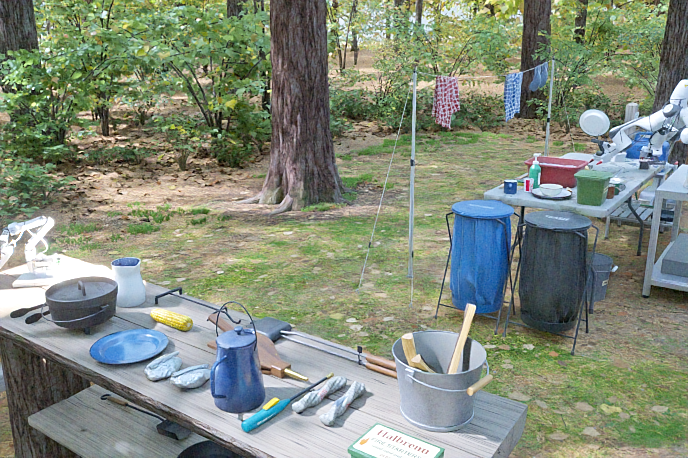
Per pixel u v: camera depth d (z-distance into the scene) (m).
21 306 2.322
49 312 2.238
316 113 6.601
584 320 3.808
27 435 2.538
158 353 1.927
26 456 2.571
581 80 12.880
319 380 1.773
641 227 5.119
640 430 2.895
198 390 1.763
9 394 2.545
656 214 4.186
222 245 5.495
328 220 6.228
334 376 1.832
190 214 6.464
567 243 3.493
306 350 1.985
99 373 1.856
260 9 10.831
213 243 5.552
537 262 3.571
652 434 2.866
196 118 11.983
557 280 3.540
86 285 2.192
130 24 9.811
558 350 3.634
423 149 9.918
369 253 5.270
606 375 3.359
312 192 6.737
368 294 4.436
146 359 1.935
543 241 3.536
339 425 1.601
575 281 3.554
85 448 2.253
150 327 2.148
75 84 8.665
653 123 4.482
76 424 2.393
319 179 6.760
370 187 7.579
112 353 1.966
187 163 8.964
